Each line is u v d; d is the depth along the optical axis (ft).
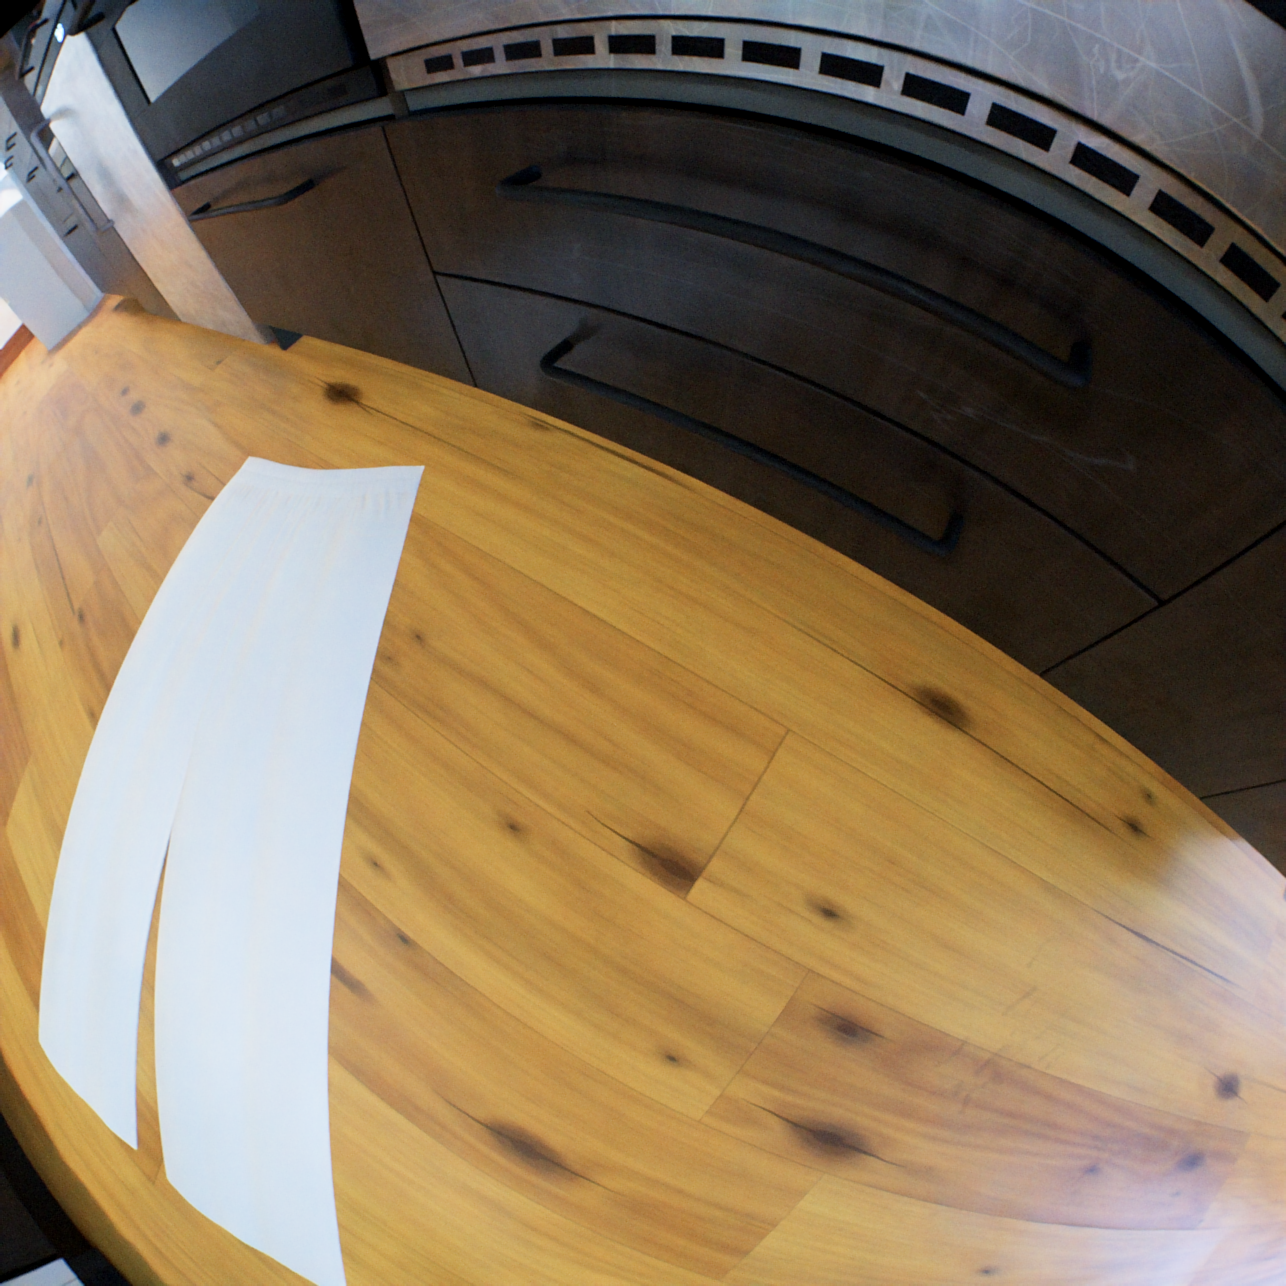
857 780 1.474
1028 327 0.564
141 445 2.152
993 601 1.137
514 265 1.005
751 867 1.402
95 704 1.582
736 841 1.427
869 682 1.570
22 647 1.710
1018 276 0.506
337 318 1.587
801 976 1.294
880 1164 1.057
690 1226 1.006
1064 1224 0.831
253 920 1.307
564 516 1.781
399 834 1.437
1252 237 0.220
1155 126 0.194
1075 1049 1.125
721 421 1.180
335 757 1.500
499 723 1.548
